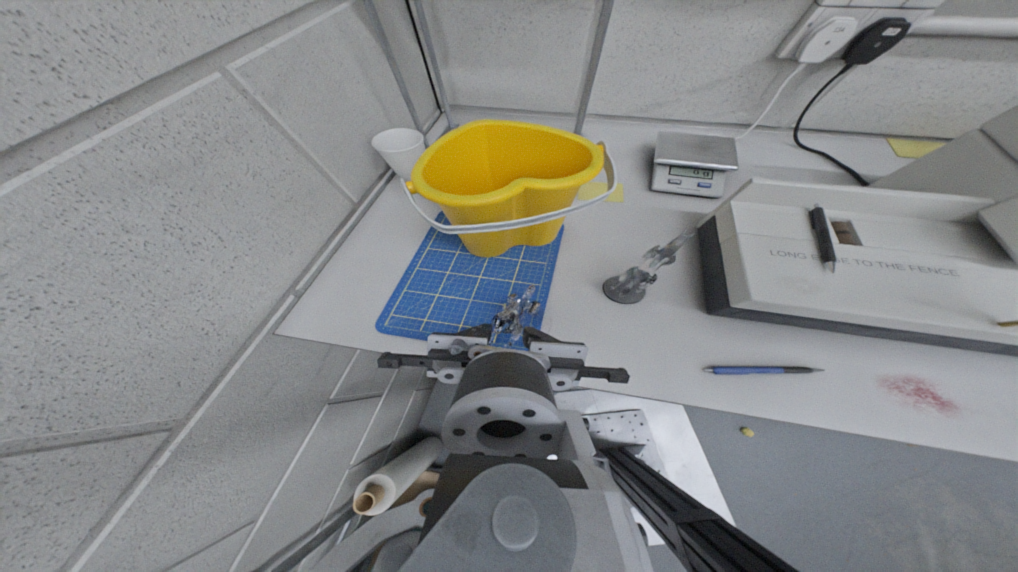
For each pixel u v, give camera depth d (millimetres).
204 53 230
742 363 304
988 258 286
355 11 355
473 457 81
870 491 912
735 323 329
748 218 322
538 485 54
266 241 317
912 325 260
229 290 292
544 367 159
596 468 83
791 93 476
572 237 405
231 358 315
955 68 409
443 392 1104
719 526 298
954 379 291
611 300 349
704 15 399
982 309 256
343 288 366
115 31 185
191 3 216
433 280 366
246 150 276
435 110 610
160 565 293
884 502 897
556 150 294
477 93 569
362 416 621
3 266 167
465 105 600
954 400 280
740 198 333
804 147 502
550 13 425
